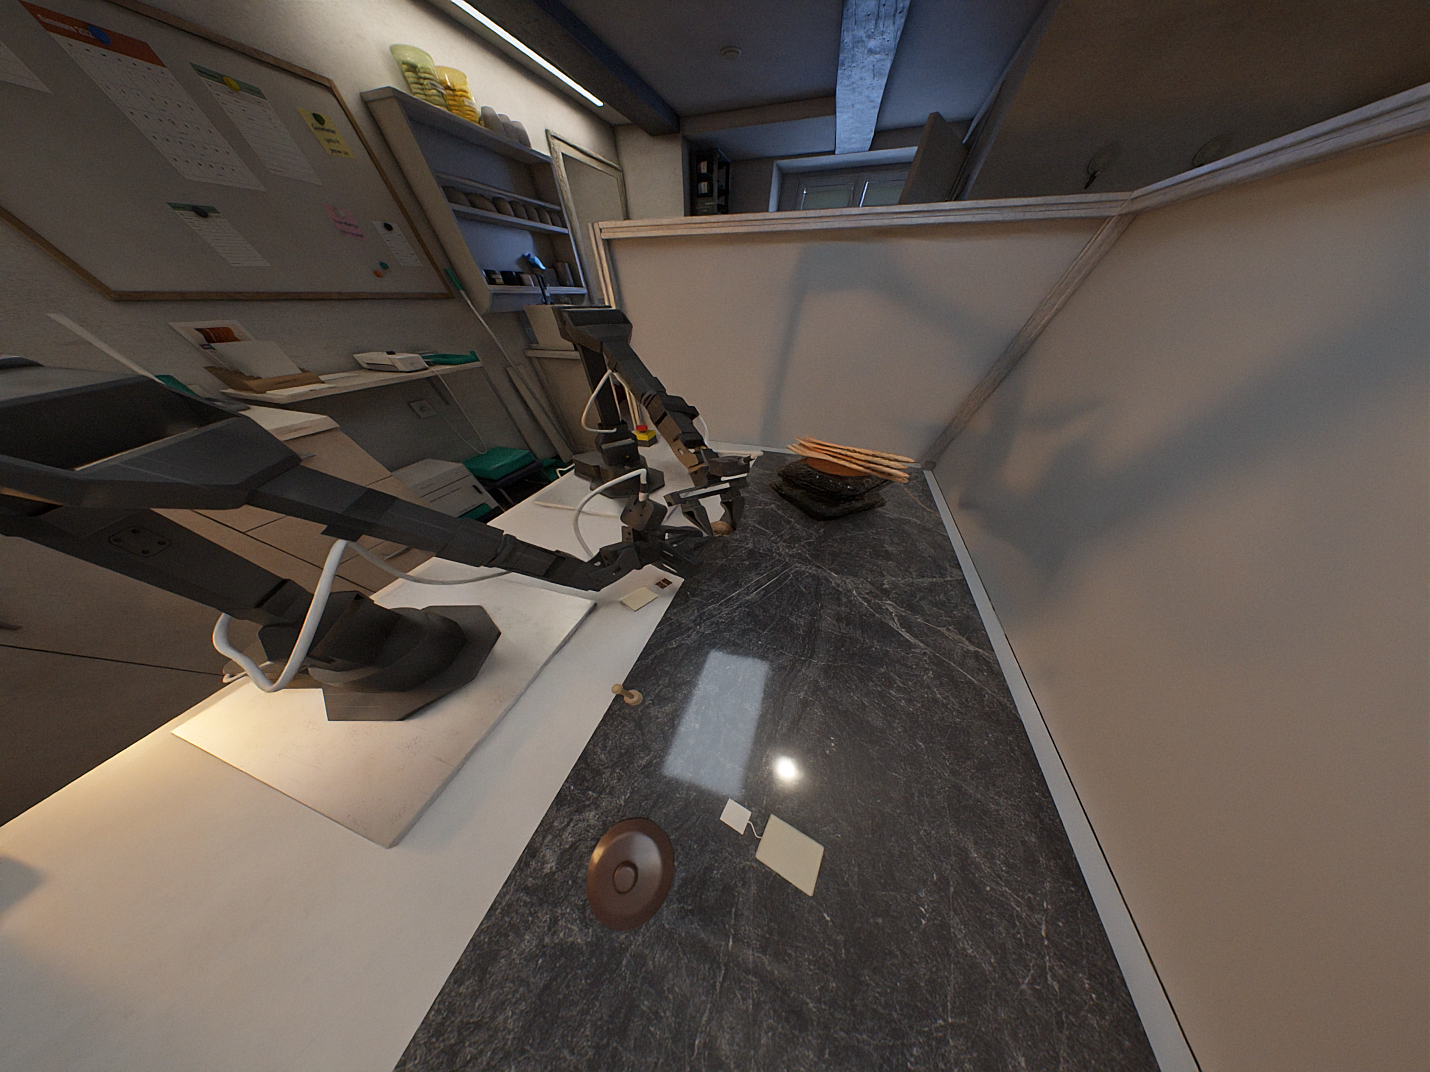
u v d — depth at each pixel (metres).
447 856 0.286
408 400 1.461
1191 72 1.004
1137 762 0.285
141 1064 0.209
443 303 1.464
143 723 0.768
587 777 0.331
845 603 0.518
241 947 0.246
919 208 0.537
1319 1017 0.177
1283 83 0.979
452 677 0.400
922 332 0.694
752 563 0.595
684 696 0.398
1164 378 0.369
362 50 1.040
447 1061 0.209
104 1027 0.219
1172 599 0.298
